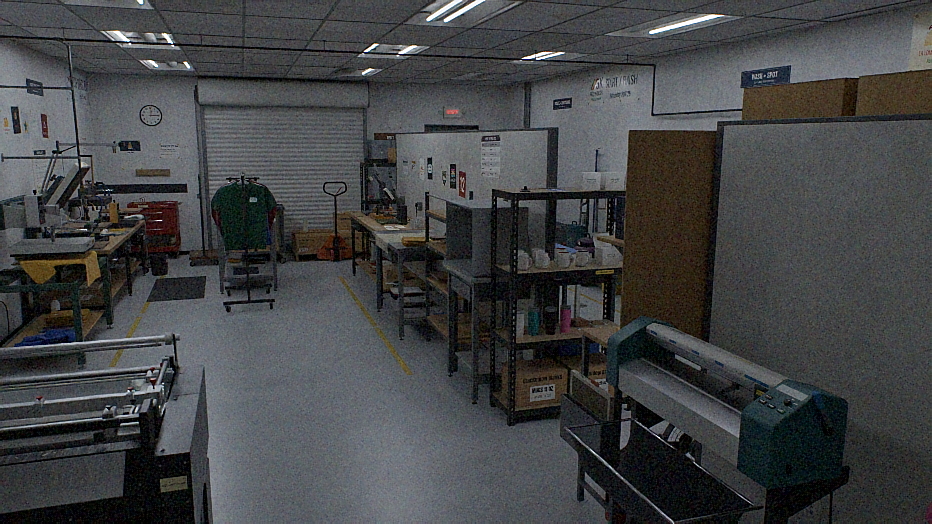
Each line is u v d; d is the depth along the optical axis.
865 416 2.329
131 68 9.347
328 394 4.949
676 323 3.101
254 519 3.324
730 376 2.337
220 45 6.287
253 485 3.649
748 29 5.835
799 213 2.560
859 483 2.366
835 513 2.471
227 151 10.751
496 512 3.394
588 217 9.033
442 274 5.977
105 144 8.294
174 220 10.324
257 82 10.476
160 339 2.640
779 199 2.651
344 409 4.676
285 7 4.935
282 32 6.109
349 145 11.315
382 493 3.571
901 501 2.216
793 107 2.691
